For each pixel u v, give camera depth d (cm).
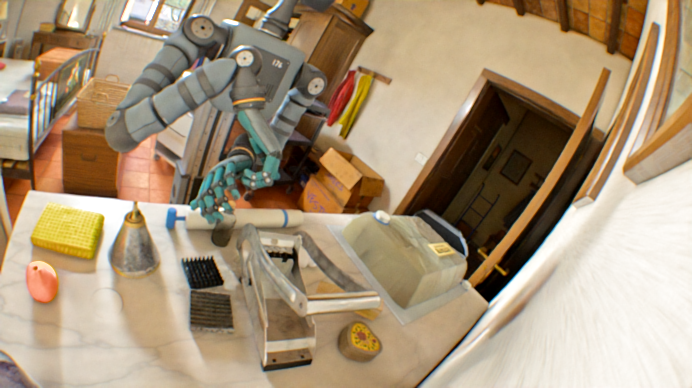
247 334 35.2
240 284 43.1
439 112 226.7
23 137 60.2
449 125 219.2
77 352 15.8
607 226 15.8
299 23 303.9
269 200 258.4
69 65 92.1
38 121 68.4
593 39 124.6
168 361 24.2
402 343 49.3
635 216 10.1
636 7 59.6
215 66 35.9
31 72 87.3
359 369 39.1
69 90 107.6
